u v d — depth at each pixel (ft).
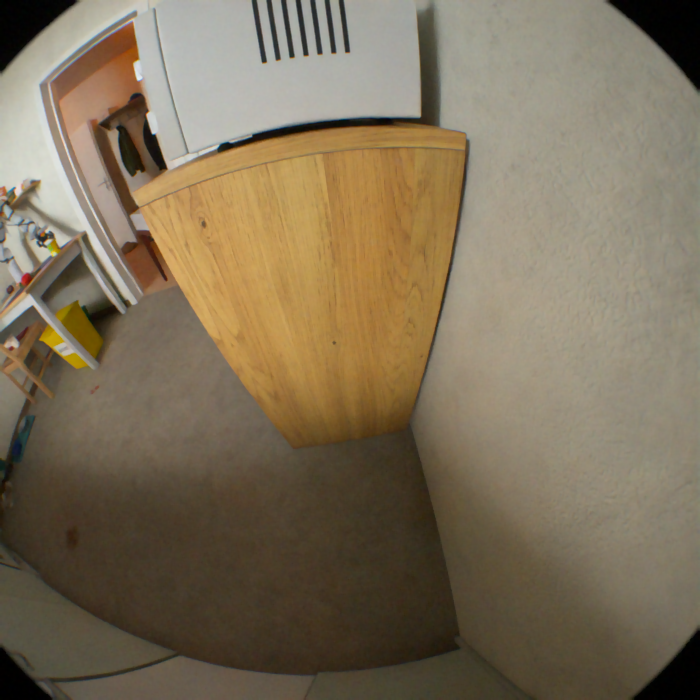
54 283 4.234
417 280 1.308
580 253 0.502
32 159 1.679
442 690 0.690
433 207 0.989
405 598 1.841
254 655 1.458
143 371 4.001
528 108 0.432
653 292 0.296
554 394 0.718
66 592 1.375
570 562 0.533
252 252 1.058
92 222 3.662
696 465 0.165
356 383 2.009
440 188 0.918
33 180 2.060
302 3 0.321
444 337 1.655
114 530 2.251
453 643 1.425
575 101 0.265
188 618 1.665
